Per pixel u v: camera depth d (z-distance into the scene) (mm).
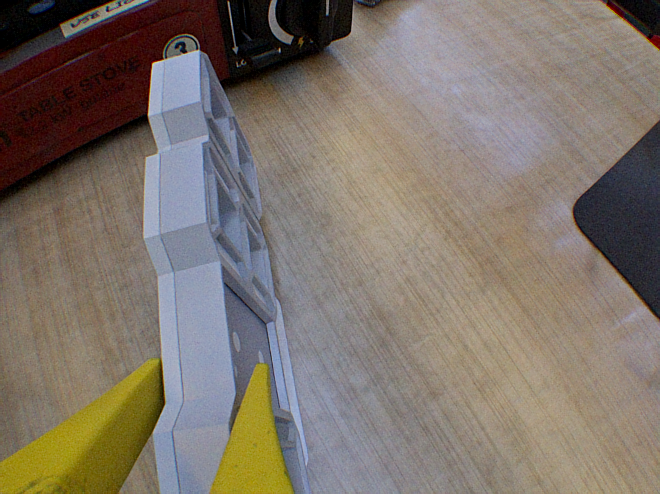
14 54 191
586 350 218
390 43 333
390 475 187
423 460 191
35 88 204
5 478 62
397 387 208
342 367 212
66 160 267
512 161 279
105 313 219
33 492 60
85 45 206
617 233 253
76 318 216
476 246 247
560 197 267
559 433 197
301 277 234
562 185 272
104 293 224
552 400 205
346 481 186
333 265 238
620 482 182
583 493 181
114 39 215
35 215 246
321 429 197
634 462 187
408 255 242
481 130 291
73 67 211
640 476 183
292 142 278
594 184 271
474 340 220
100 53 215
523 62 333
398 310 227
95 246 237
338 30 306
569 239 252
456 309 228
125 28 214
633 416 199
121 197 254
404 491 184
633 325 225
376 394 206
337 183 264
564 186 271
